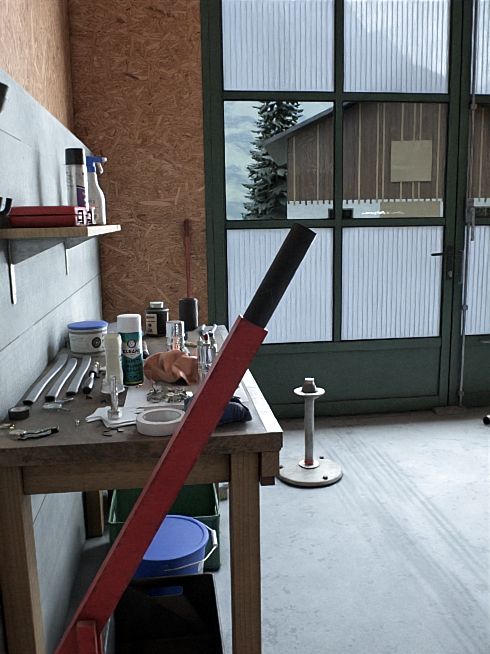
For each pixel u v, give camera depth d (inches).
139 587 71.70
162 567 72.90
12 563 48.83
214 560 88.15
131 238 134.26
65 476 48.94
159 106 130.21
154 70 128.82
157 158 132.02
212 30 128.86
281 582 85.15
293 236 30.40
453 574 86.11
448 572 86.63
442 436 140.93
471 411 158.43
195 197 134.47
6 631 49.81
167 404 56.83
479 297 156.15
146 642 72.83
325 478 115.89
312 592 82.69
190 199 134.41
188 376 64.26
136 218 133.65
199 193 134.43
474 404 160.44
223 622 76.74
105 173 131.19
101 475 49.31
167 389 59.90
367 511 105.49
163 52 128.41
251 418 51.35
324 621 76.57
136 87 128.95
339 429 147.01
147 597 72.05
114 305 136.32
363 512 105.16
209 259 136.98
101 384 64.24
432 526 99.82
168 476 31.66
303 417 155.92
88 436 48.65
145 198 133.16
